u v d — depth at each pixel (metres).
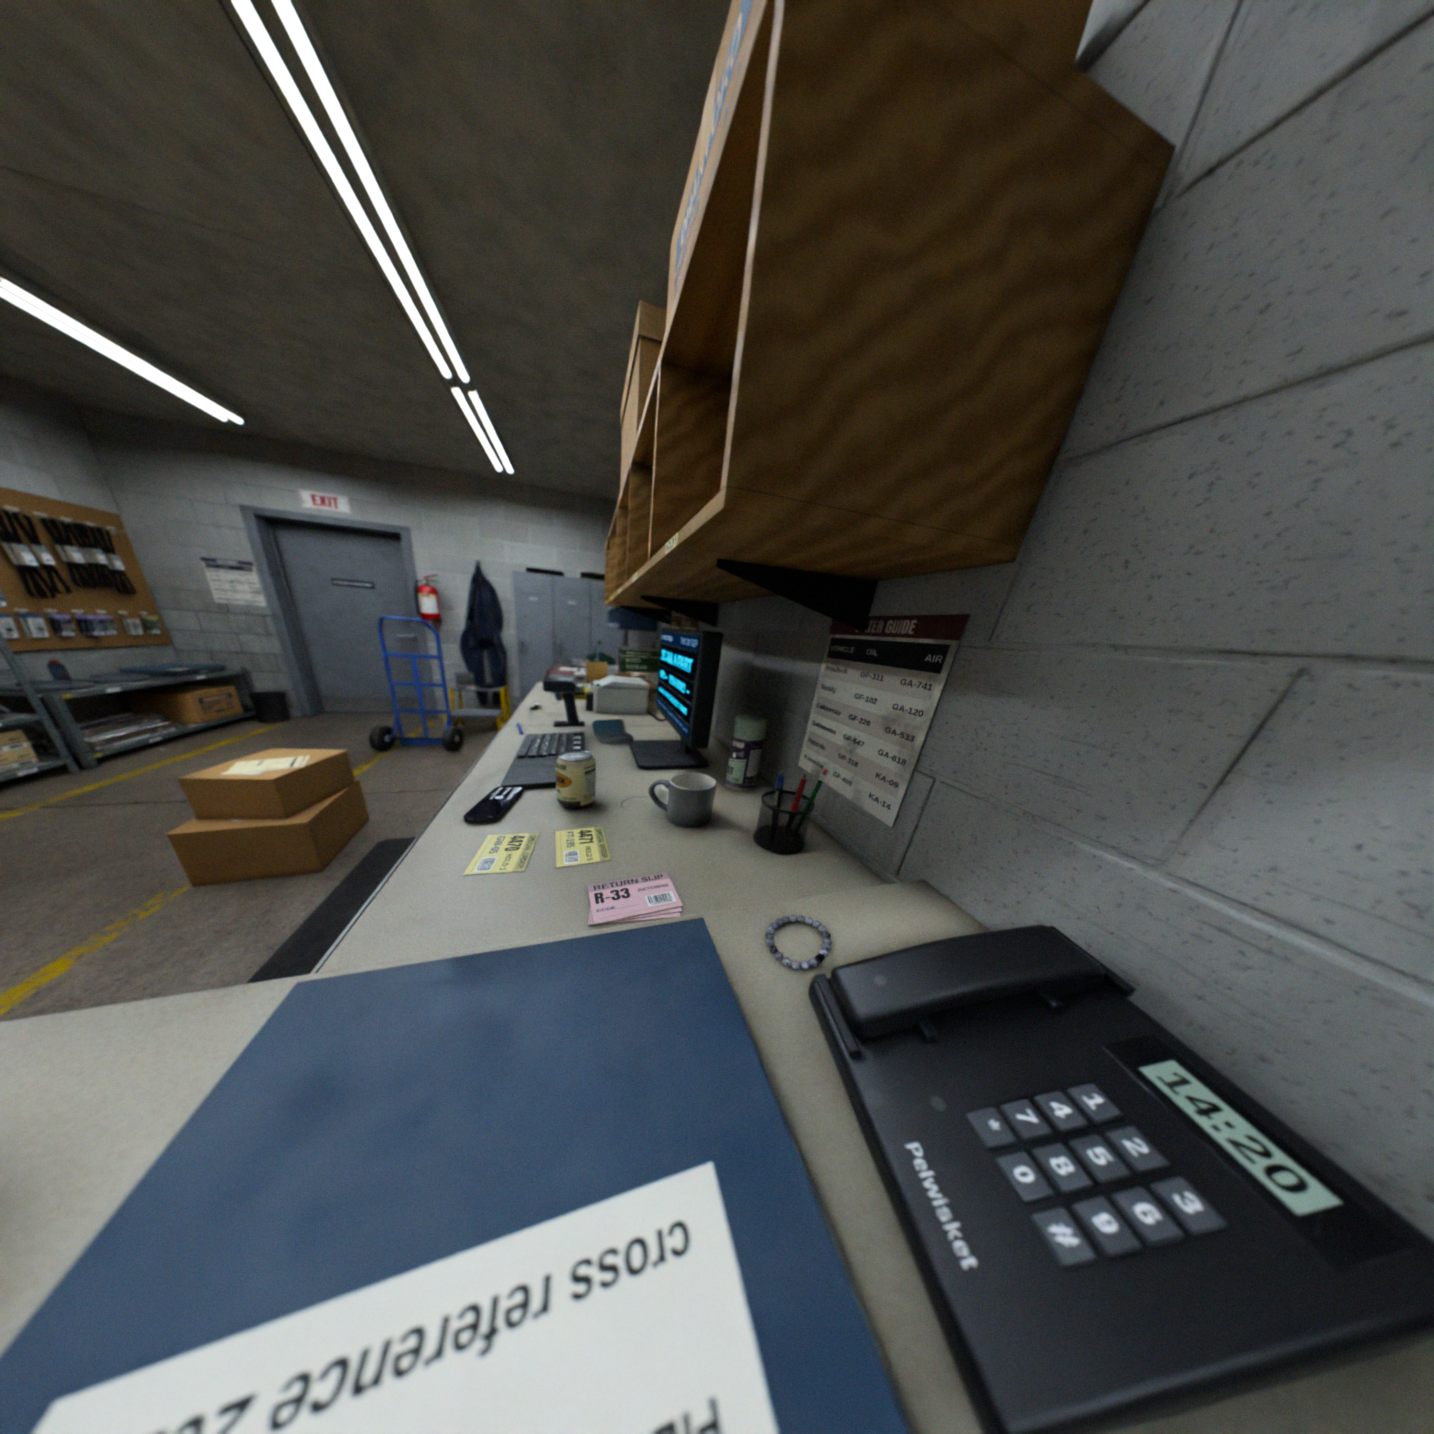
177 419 2.616
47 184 1.130
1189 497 0.274
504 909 0.437
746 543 0.393
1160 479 0.288
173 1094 0.220
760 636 0.941
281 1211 0.153
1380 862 0.209
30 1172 0.187
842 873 0.556
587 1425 0.117
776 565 0.500
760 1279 0.146
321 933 1.252
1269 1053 0.242
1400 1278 0.152
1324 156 0.224
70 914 1.256
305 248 1.270
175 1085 0.224
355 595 3.459
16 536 2.207
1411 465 0.201
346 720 3.576
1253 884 0.248
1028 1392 0.141
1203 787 0.268
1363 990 0.213
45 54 0.850
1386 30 0.207
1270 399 0.244
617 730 1.151
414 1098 0.192
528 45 0.780
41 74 0.885
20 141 1.024
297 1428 0.113
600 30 0.753
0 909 1.254
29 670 2.325
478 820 0.613
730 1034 0.235
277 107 0.910
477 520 3.375
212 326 1.676
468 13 0.745
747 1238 0.156
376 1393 0.119
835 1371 0.129
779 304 0.249
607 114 0.876
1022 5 0.296
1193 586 0.273
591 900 0.457
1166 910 0.285
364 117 0.916
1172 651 0.285
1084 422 0.332
